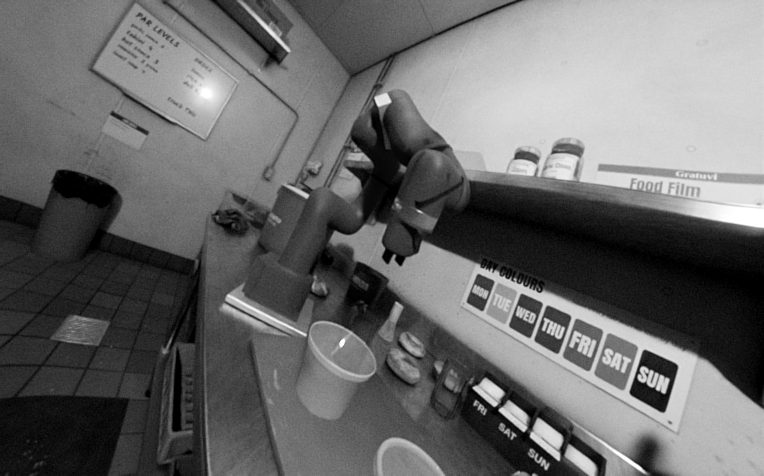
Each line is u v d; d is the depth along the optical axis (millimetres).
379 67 2095
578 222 525
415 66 1616
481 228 806
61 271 1064
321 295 696
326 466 199
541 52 892
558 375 503
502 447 364
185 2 1461
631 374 404
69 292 995
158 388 702
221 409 206
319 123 2449
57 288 961
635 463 339
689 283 386
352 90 2357
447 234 897
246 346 315
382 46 1943
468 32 1324
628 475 336
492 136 920
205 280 418
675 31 542
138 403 789
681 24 535
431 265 893
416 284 907
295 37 2064
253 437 198
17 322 714
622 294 471
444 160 285
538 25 954
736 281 339
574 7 843
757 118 385
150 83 1451
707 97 450
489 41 1156
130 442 654
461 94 1153
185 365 836
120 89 1349
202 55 1623
